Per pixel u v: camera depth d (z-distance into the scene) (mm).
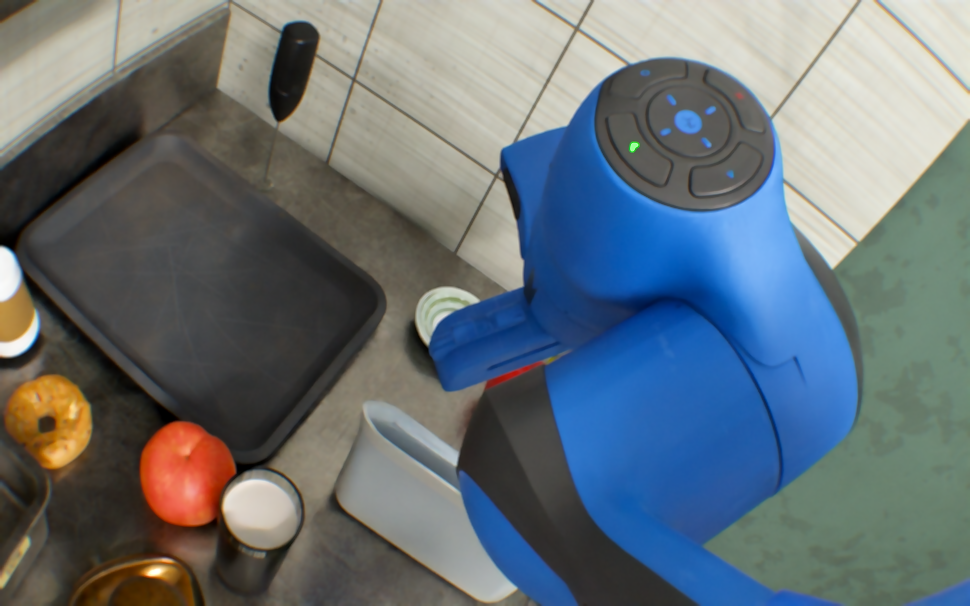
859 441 948
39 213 651
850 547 1081
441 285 850
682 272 267
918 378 845
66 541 512
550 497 236
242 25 824
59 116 605
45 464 528
